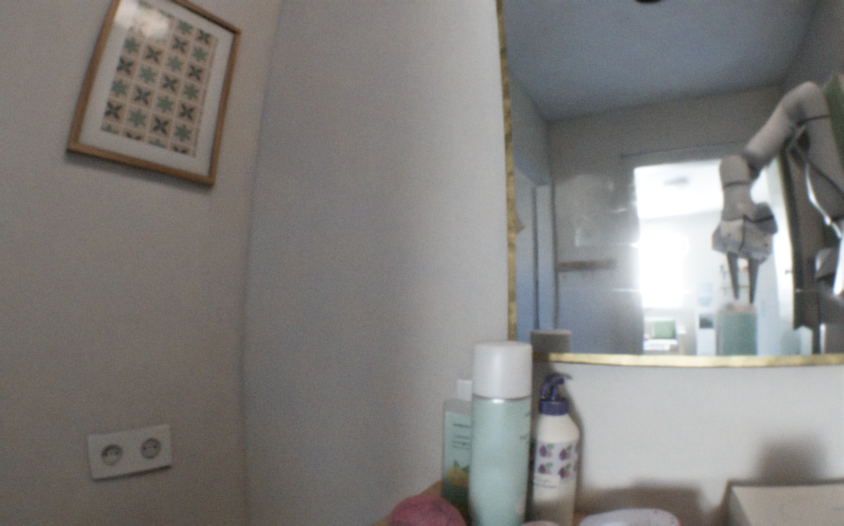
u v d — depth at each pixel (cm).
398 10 63.3
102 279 54.5
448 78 55.4
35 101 44.7
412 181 56.9
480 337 48.1
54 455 44.0
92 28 51.2
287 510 64.8
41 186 46.4
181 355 65.4
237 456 72.5
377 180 60.7
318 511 60.3
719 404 32.2
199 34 68.4
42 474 41.8
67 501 43.9
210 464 67.2
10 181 42.3
